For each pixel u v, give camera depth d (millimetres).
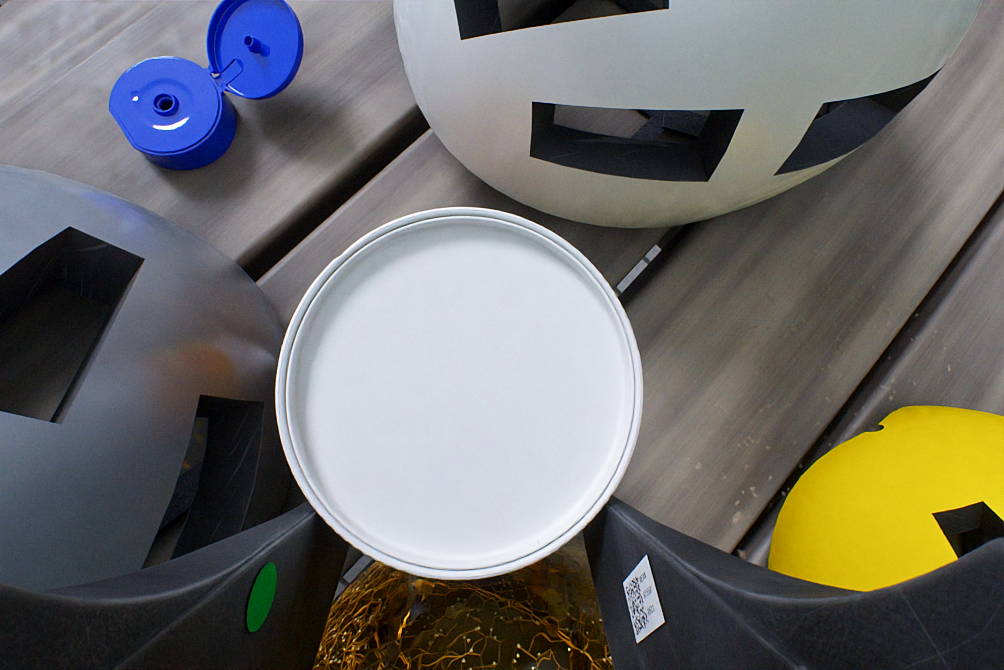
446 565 106
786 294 272
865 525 203
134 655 51
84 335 221
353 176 257
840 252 280
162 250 161
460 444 114
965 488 188
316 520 104
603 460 118
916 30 166
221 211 236
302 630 99
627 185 197
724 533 251
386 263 116
